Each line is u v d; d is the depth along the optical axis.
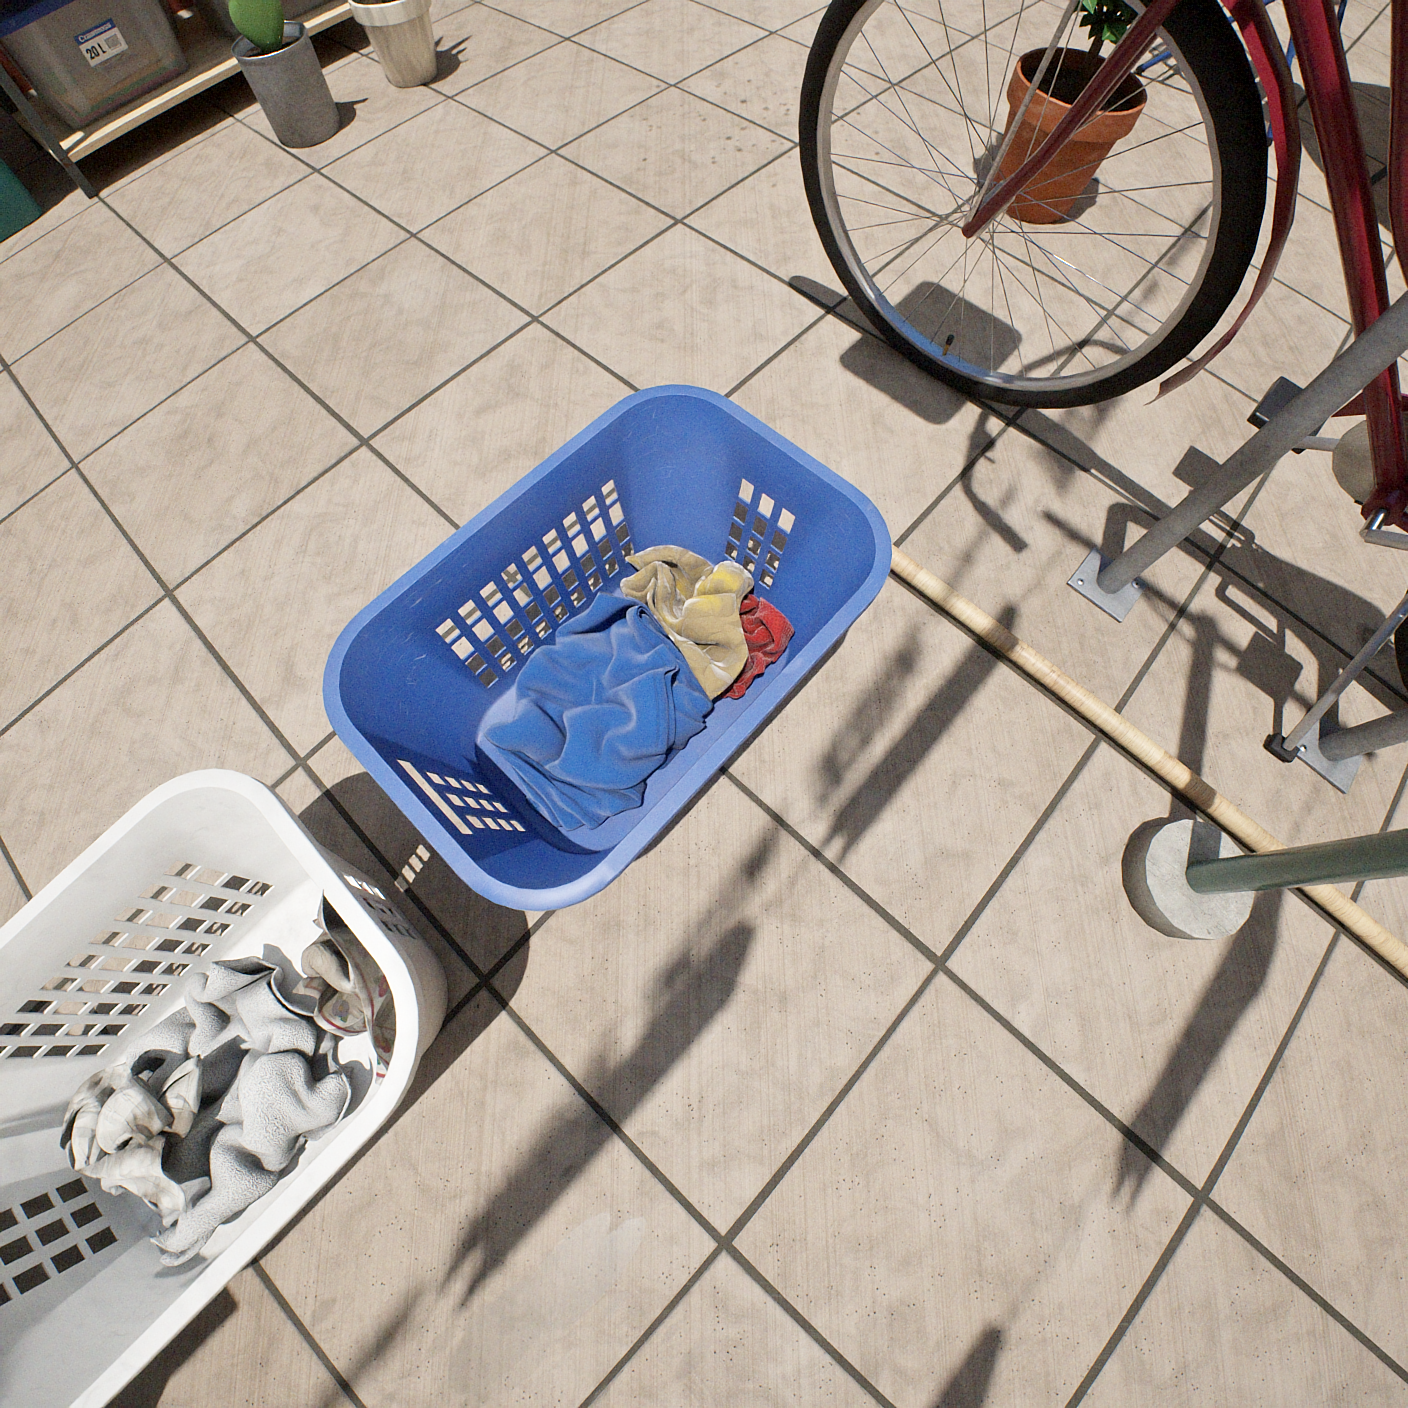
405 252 1.265
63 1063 0.663
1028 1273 0.646
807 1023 0.747
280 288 1.236
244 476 1.057
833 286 1.208
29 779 0.864
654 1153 0.699
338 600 0.965
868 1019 0.747
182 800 0.592
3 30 1.113
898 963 0.769
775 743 0.875
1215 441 1.065
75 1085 0.686
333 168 1.392
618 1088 0.724
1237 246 0.616
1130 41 0.517
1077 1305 0.633
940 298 1.194
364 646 0.656
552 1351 0.627
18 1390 0.451
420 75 1.497
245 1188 0.630
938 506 1.014
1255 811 0.830
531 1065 0.733
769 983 0.764
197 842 0.641
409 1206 0.679
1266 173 0.559
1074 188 1.201
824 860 0.819
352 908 0.545
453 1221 0.674
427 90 1.510
